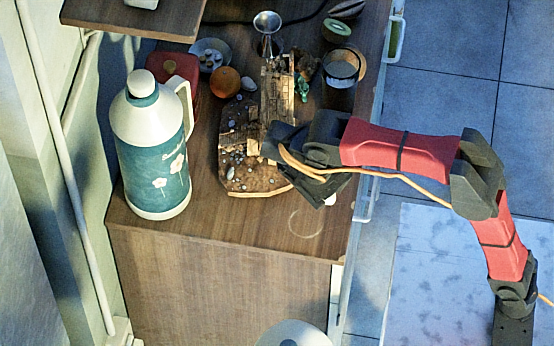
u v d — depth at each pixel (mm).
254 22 2507
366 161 2043
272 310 2571
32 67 1797
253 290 2509
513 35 3557
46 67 1863
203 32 2591
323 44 2574
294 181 2208
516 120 3413
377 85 2696
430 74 3491
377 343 3089
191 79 2391
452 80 3480
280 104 2291
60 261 2182
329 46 2572
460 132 3395
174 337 2779
